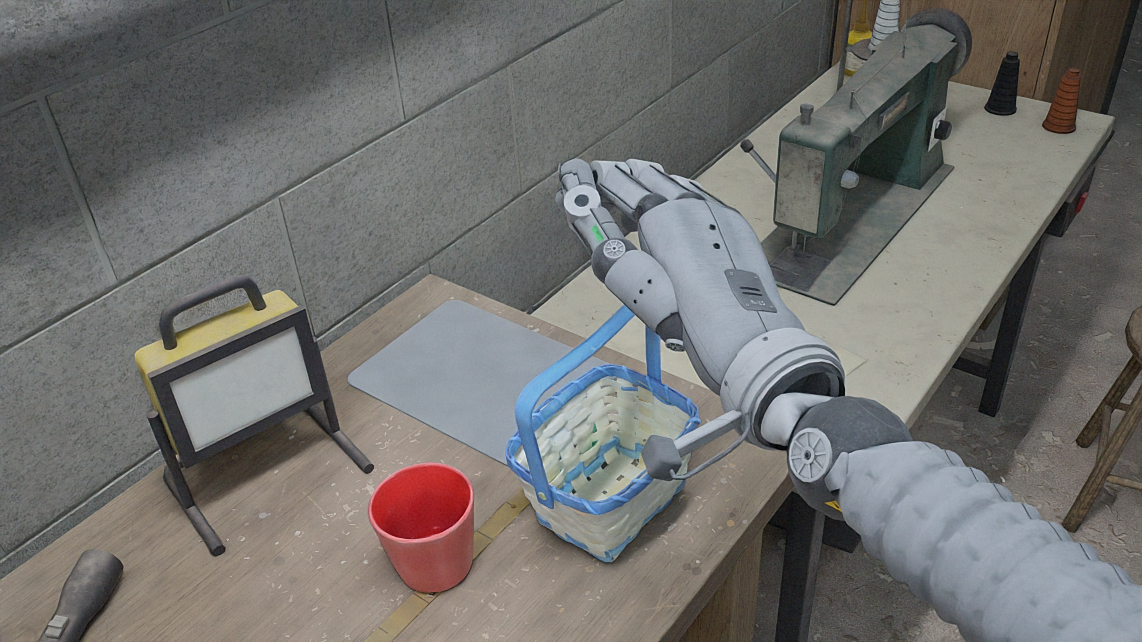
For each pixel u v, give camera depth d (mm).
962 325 1546
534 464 986
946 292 1613
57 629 996
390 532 1065
